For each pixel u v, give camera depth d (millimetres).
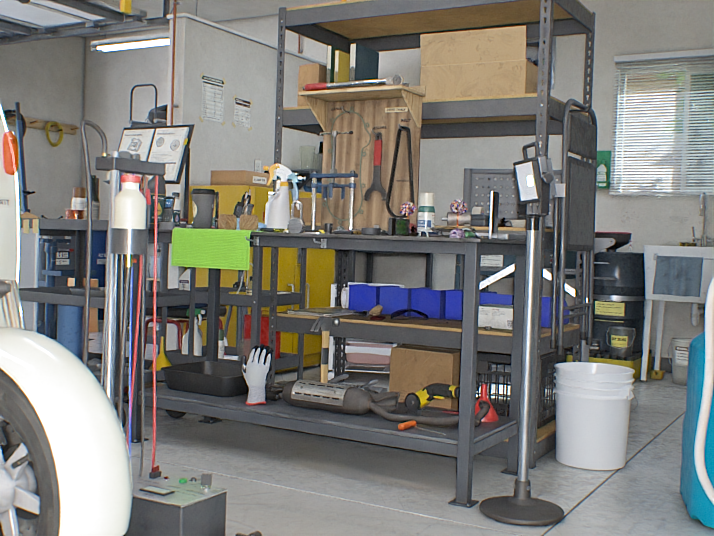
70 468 1284
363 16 3646
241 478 3045
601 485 3114
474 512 2742
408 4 3543
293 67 6137
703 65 5862
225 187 5079
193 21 5216
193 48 5227
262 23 7694
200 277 5176
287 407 3294
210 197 3365
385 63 7094
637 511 2810
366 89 3321
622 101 6140
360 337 3666
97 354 4299
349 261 5817
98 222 3639
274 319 3880
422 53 3551
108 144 8625
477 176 4520
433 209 3357
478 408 3180
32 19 6796
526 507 2692
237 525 2543
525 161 2678
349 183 3465
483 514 2724
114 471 1325
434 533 2531
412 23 3987
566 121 3291
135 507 1731
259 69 5798
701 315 5905
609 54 6207
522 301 3199
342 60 3858
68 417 1305
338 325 3465
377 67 3958
